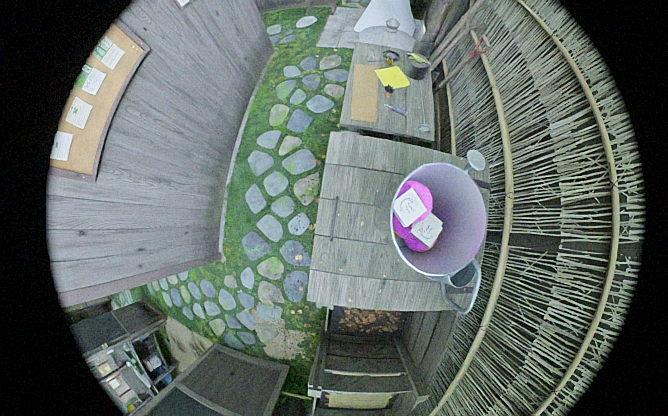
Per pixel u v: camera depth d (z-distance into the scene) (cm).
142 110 43.1
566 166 29.4
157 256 70.6
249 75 129.0
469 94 91.3
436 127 138.3
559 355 14.6
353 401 92.8
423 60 61.8
